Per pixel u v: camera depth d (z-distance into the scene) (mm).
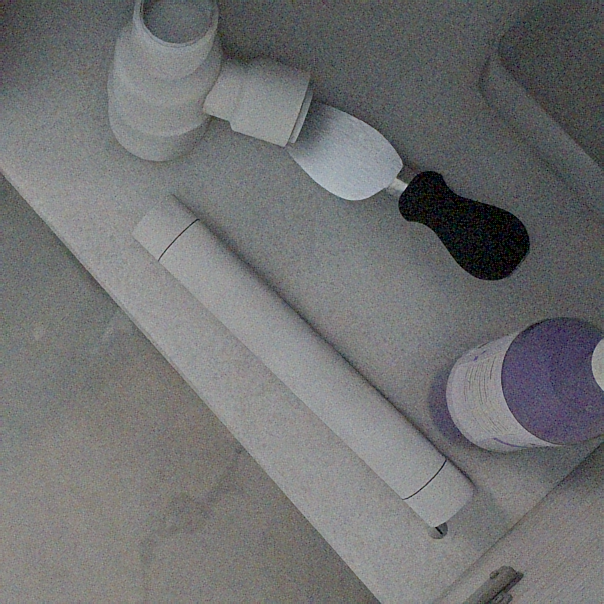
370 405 685
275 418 723
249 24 767
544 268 734
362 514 711
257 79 643
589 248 735
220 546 875
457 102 754
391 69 759
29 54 767
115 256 743
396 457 680
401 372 725
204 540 876
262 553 873
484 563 689
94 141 756
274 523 877
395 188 721
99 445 890
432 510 679
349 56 761
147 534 878
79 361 902
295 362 692
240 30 766
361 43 762
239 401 725
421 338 728
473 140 749
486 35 761
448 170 746
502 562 665
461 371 659
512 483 712
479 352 649
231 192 748
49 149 756
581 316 728
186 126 688
